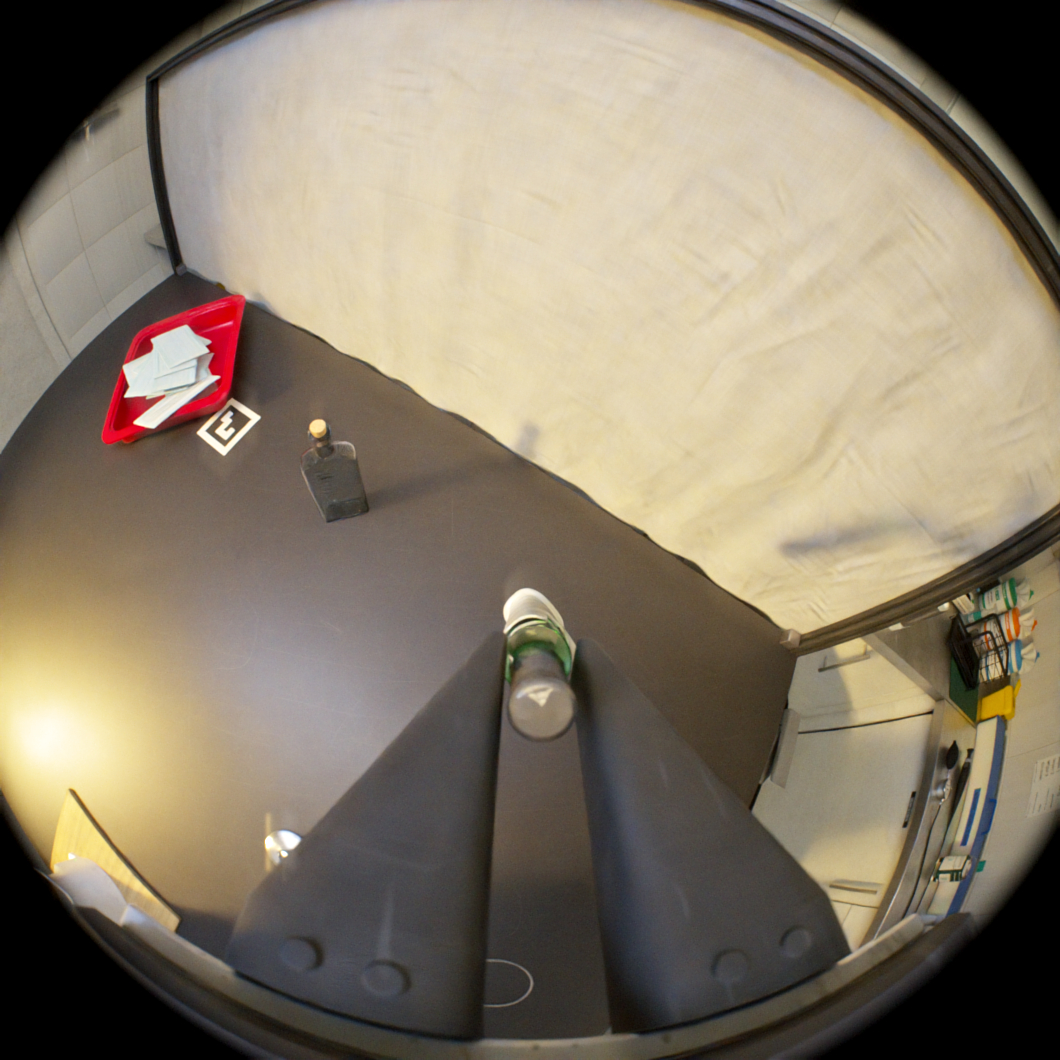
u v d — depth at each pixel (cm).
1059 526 17.4
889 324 24.9
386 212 42.6
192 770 36.2
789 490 47.1
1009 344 16.0
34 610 32.7
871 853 59.7
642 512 65.6
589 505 69.2
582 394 53.7
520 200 35.6
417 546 59.3
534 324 48.3
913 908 36.3
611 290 39.7
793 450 41.9
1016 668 61.2
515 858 43.0
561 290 42.5
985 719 66.0
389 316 59.1
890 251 20.2
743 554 60.0
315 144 35.1
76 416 49.8
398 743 5.7
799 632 65.9
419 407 70.1
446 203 38.4
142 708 37.0
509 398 61.3
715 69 15.6
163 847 28.0
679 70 17.1
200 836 31.9
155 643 41.9
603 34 16.2
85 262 58.0
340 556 55.8
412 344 62.4
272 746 42.0
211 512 52.8
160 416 50.3
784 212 23.9
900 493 35.9
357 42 19.8
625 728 6.6
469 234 41.3
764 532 54.6
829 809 87.1
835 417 35.7
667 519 63.8
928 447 29.9
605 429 57.0
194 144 36.8
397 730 47.7
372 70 24.1
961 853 39.9
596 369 49.4
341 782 42.6
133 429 48.3
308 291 62.8
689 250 32.1
